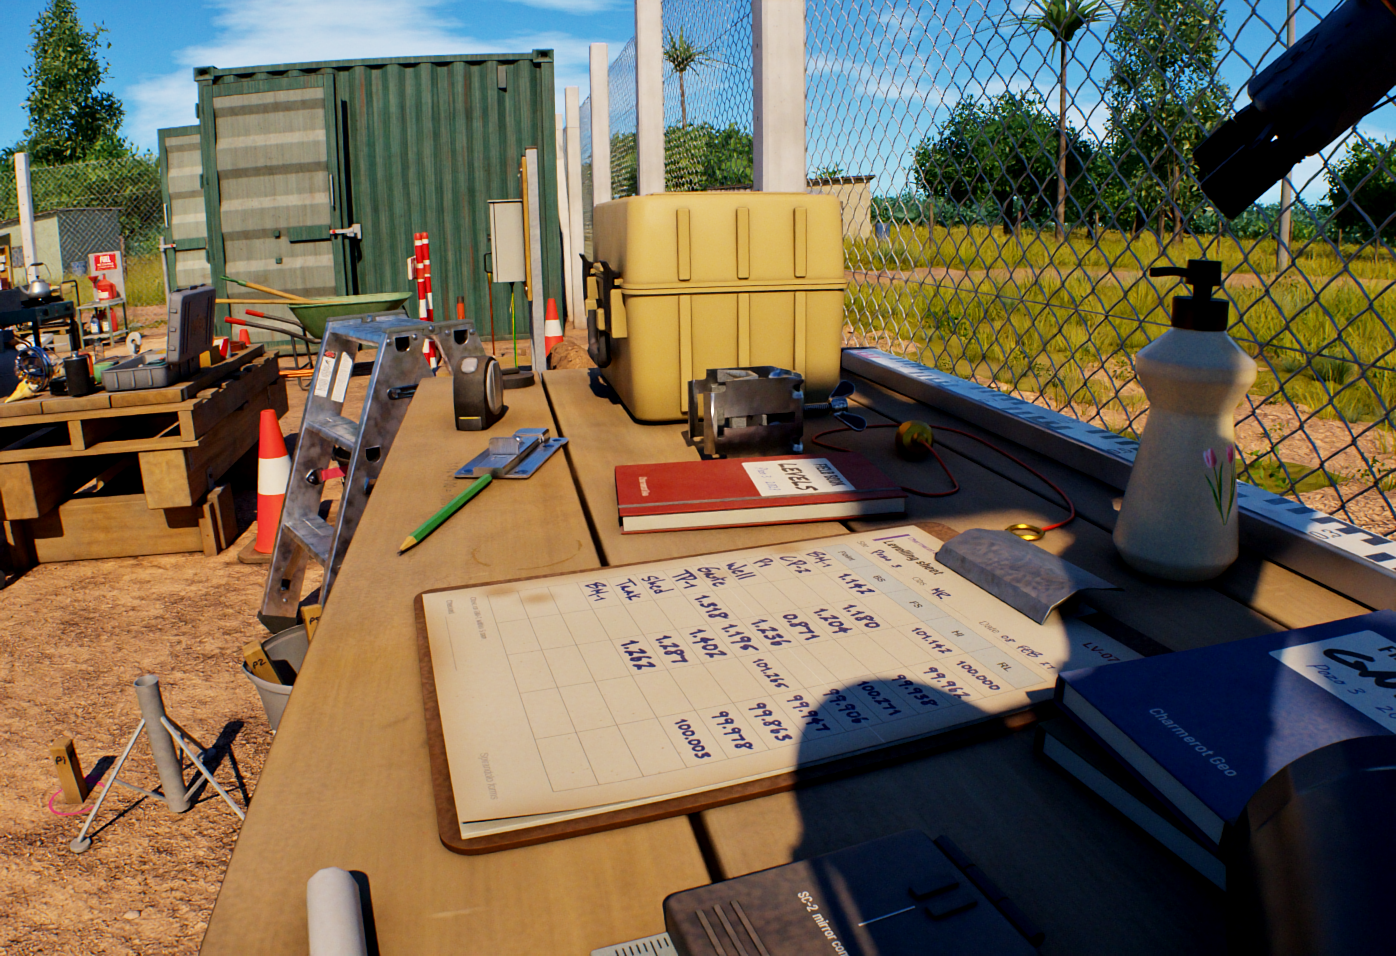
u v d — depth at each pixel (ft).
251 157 22.087
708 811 0.988
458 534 1.897
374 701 1.219
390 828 0.948
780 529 1.901
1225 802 0.809
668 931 0.777
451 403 3.284
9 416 7.972
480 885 0.864
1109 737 0.991
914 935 0.721
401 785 1.029
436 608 1.484
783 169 7.703
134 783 5.039
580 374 3.832
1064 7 98.089
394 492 2.200
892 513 1.950
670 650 1.334
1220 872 0.800
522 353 20.036
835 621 1.422
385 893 0.845
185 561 8.790
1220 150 1.956
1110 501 2.039
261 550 8.889
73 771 4.739
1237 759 0.877
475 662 1.294
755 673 1.262
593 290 3.467
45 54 132.700
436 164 23.697
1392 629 1.136
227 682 6.360
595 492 2.177
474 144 23.866
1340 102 1.546
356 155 23.126
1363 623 1.163
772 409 2.393
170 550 8.964
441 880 0.869
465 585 1.599
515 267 13.224
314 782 1.026
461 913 0.823
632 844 0.932
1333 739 0.892
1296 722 0.934
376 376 6.018
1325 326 25.314
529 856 0.911
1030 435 2.480
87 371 8.185
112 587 8.077
